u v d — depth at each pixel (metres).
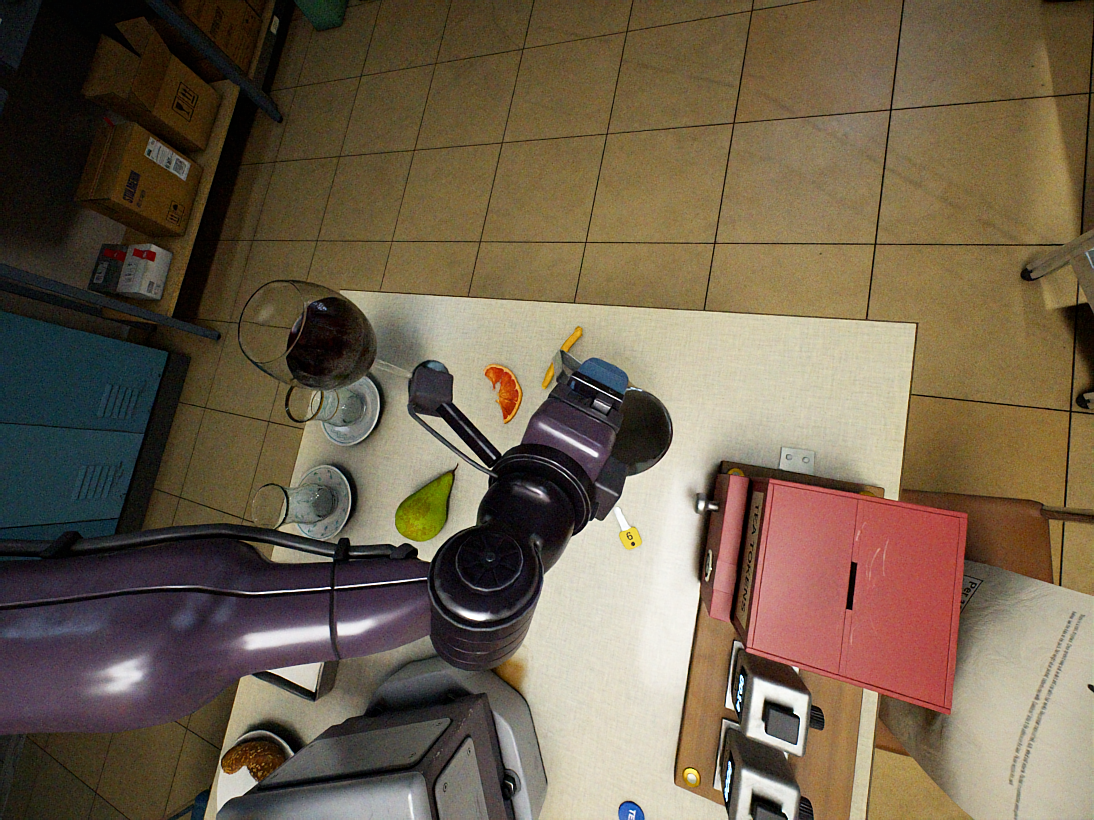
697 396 0.403
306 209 1.721
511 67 1.497
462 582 0.134
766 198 1.137
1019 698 0.327
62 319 1.649
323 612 0.127
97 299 1.371
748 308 1.105
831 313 1.040
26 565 0.116
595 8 1.422
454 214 1.470
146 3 1.394
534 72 1.460
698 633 0.359
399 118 1.635
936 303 0.974
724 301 1.128
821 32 1.163
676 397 0.409
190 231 1.616
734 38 1.243
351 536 0.504
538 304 0.474
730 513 0.304
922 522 0.232
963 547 0.225
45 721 0.098
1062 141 0.948
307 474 0.517
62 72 1.547
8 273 1.183
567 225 1.319
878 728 0.519
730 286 1.129
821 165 1.105
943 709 0.217
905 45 1.087
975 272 0.959
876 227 1.041
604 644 0.393
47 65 1.510
